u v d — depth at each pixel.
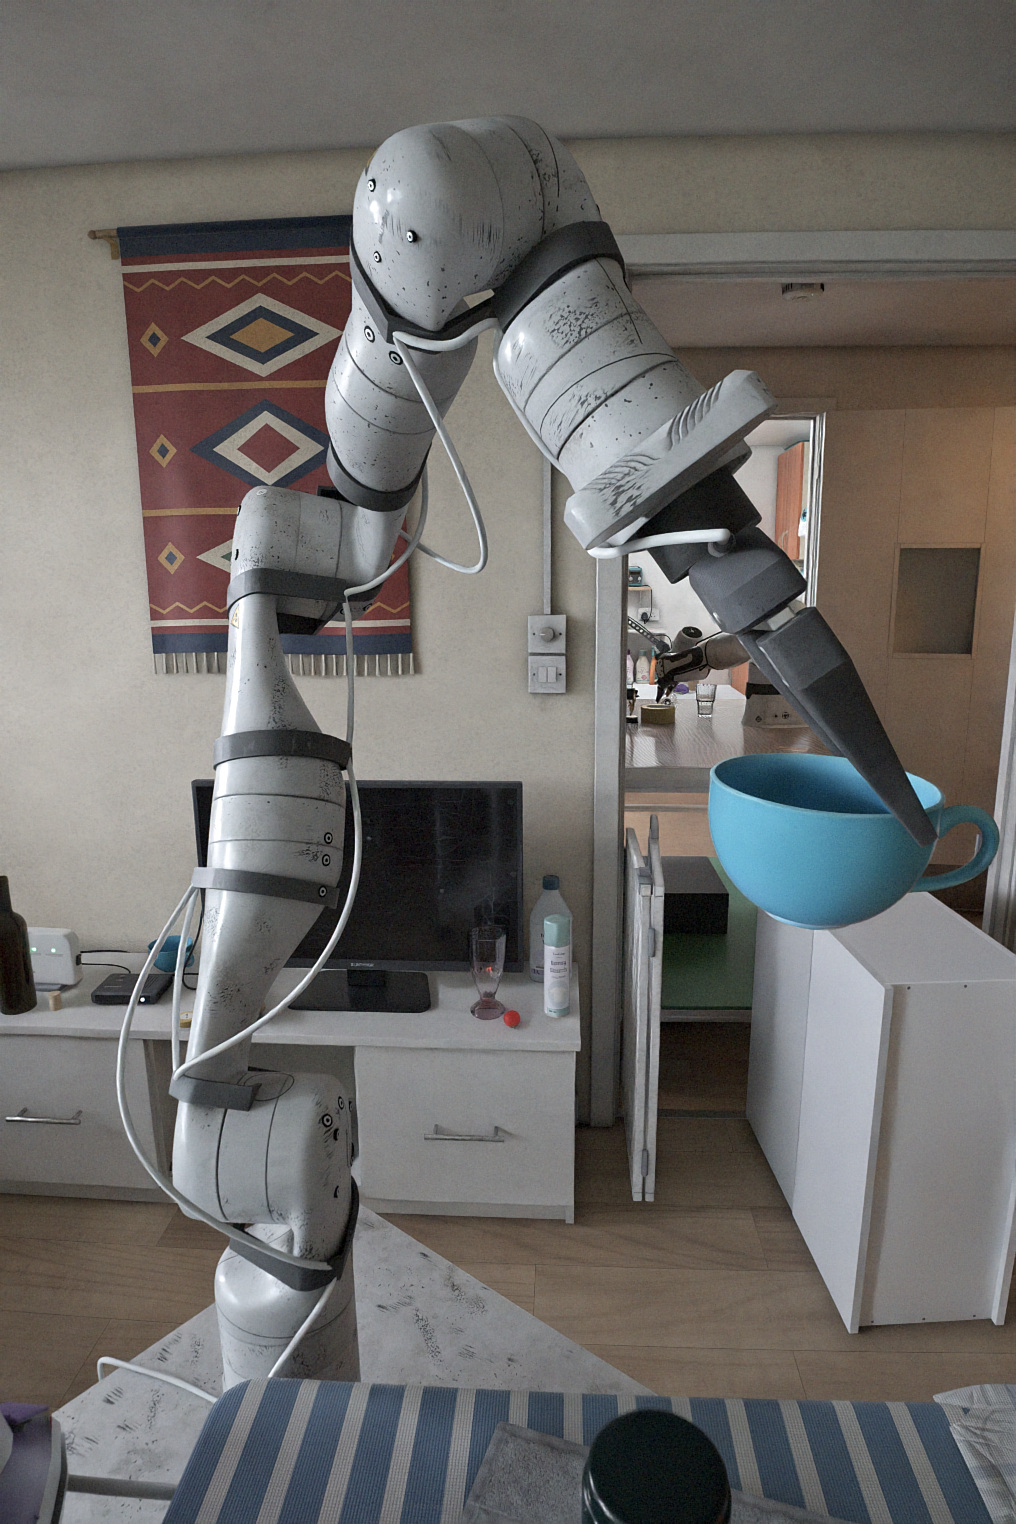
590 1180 2.016
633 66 1.520
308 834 0.573
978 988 1.460
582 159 1.788
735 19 1.384
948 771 3.526
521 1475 0.455
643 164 1.783
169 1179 1.916
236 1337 0.543
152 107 1.626
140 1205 1.933
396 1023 1.835
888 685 3.508
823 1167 1.711
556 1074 1.784
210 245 1.840
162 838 2.146
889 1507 0.437
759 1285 1.697
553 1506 0.438
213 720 2.078
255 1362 0.540
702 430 0.321
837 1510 0.436
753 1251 1.787
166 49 1.444
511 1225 1.873
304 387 1.891
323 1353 0.552
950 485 3.318
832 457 3.383
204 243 1.839
